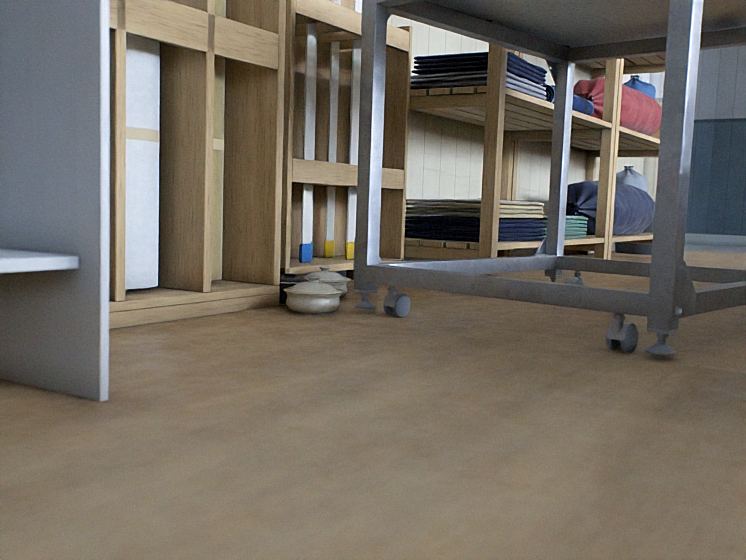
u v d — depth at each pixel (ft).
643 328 5.881
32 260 3.113
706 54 22.561
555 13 6.674
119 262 5.067
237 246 6.523
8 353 3.578
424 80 8.856
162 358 4.182
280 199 6.334
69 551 1.904
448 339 5.087
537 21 6.975
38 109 3.366
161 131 5.832
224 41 5.686
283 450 2.713
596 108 12.122
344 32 7.783
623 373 4.215
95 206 3.216
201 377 3.771
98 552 1.902
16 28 3.408
